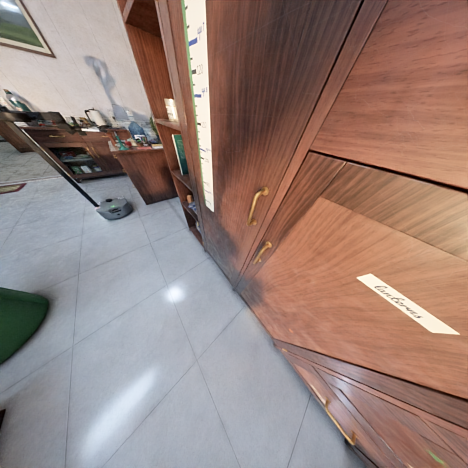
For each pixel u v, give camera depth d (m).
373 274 0.175
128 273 0.998
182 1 0.215
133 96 1.994
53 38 1.343
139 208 1.641
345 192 0.156
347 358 0.296
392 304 0.173
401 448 0.285
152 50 0.491
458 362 0.145
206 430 0.537
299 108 0.154
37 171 2.118
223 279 1.047
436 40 0.080
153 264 1.078
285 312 0.446
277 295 0.436
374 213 0.144
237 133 0.254
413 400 0.207
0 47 1.207
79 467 0.452
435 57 0.083
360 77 0.110
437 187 0.105
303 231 0.235
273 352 0.746
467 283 0.116
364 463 0.481
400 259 0.146
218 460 0.492
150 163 1.427
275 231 0.292
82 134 1.019
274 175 0.226
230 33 0.179
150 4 0.330
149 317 0.805
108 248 1.147
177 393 0.600
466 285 0.117
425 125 0.097
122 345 0.698
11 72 1.312
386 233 0.146
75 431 0.502
